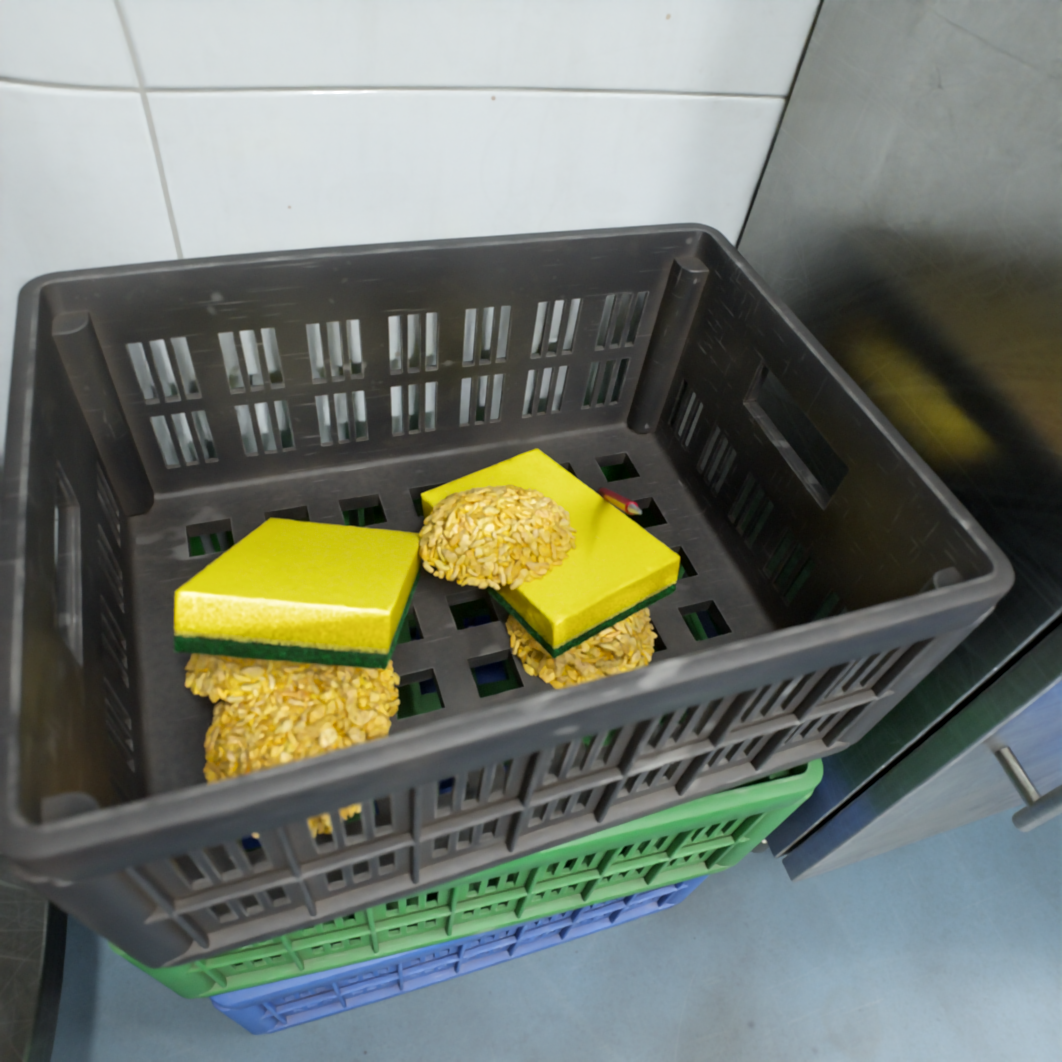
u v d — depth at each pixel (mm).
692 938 696
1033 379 342
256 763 357
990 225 349
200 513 483
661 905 680
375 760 237
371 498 515
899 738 465
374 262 414
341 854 301
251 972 466
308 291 414
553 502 458
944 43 356
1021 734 428
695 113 463
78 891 233
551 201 482
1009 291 346
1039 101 319
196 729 397
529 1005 645
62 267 422
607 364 603
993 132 340
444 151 438
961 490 392
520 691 435
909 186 391
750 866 744
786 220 490
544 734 263
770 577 480
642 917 702
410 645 444
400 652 440
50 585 288
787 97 473
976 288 363
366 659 338
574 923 613
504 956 645
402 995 637
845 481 401
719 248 464
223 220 430
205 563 461
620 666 443
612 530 455
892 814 501
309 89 392
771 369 440
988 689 399
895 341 419
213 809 222
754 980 679
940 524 349
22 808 217
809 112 452
